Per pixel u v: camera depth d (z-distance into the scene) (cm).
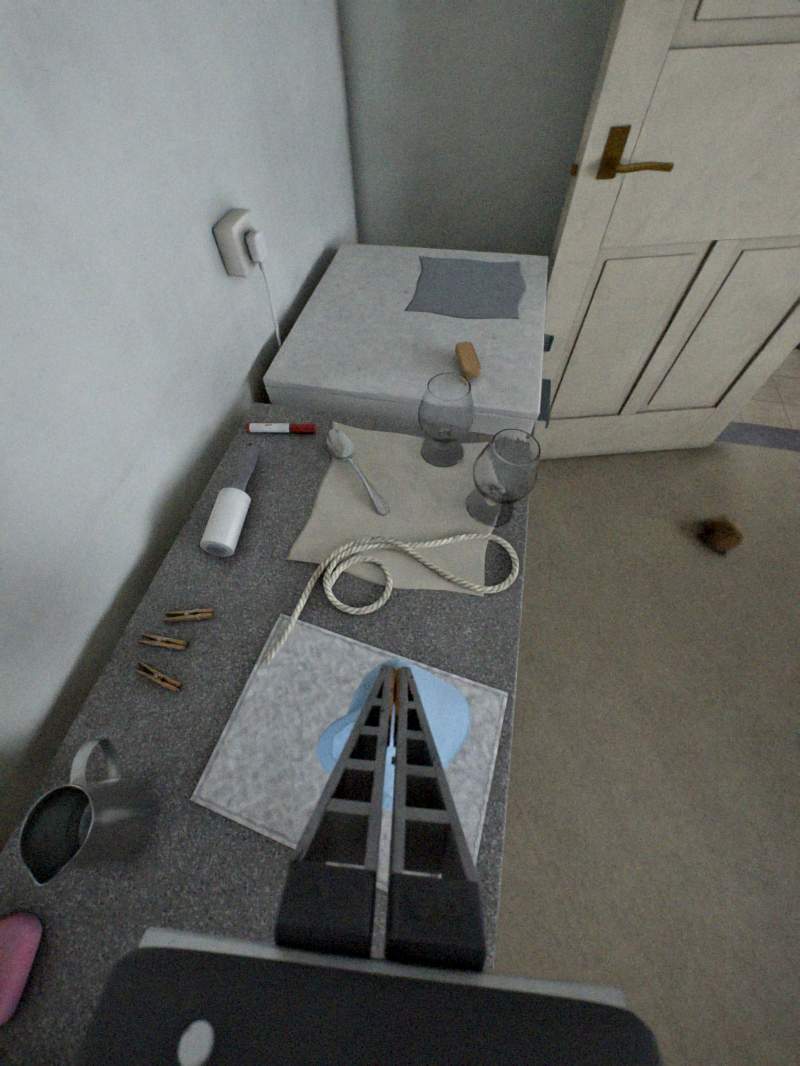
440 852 11.4
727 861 106.1
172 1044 7.0
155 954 8.1
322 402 90.1
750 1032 89.8
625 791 115.6
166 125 59.0
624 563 152.5
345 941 8.8
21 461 47.9
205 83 64.6
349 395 86.6
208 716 54.1
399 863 9.9
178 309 68.2
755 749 119.0
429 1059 6.9
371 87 113.1
